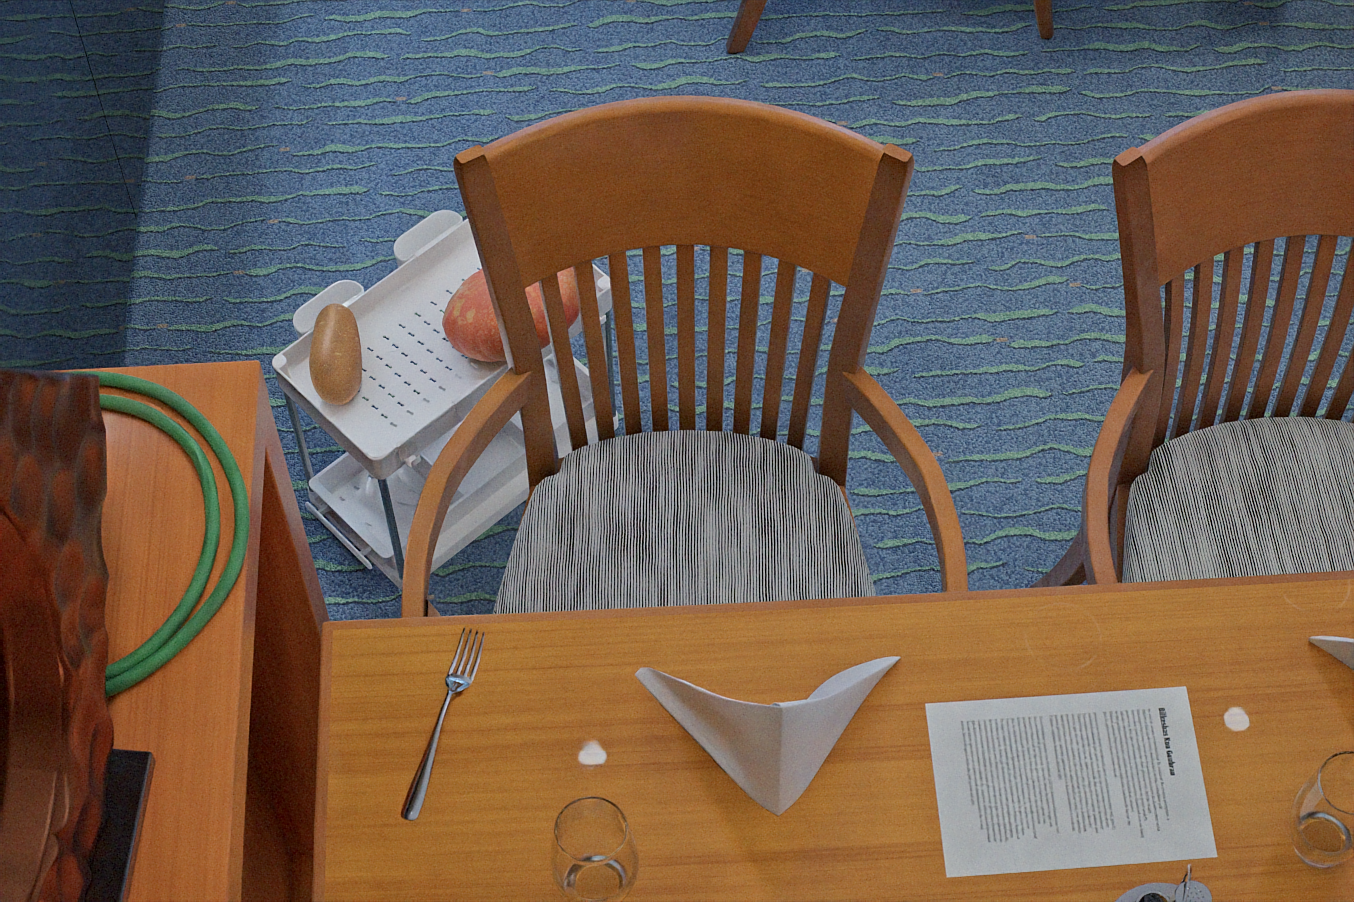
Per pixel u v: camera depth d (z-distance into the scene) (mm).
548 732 2140
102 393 2022
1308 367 3286
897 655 2181
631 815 2091
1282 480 2593
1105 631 2191
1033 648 2182
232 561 1907
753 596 2518
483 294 2867
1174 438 2690
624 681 2170
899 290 3374
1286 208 2440
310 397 2931
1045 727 2134
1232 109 2358
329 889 2053
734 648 2188
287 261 3422
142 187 3510
